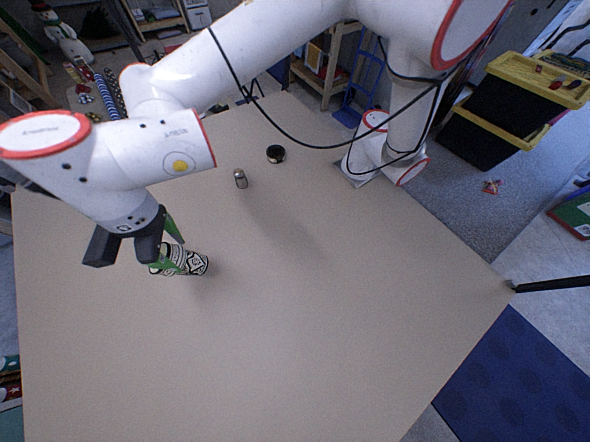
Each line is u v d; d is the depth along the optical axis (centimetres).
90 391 45.3
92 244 29.7
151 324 52.1
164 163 22.7
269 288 57.6
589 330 130.4
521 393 111.1
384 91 207.1
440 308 56.8
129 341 50.2
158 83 25.3
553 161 206.8
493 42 230.4
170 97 25.5
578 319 133.4
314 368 49.0
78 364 47.6
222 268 59.8
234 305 55.1
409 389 47.8
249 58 26.9
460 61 26.4
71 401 44.4
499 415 106.5
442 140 208.2
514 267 149.3
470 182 188.3
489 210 173.6
